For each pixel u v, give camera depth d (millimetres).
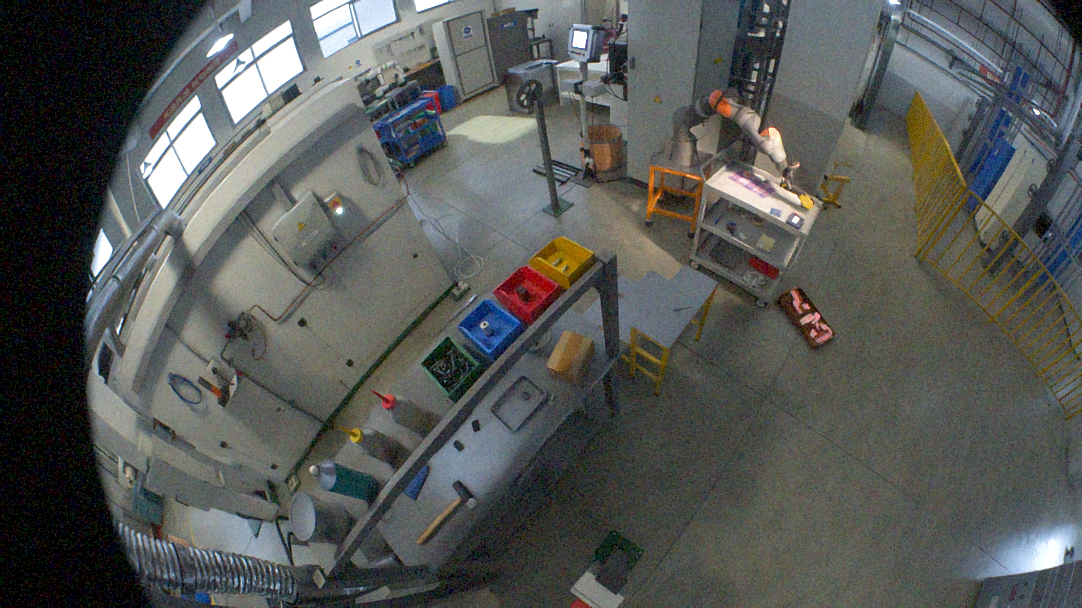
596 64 3619
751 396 2065
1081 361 1855
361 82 3878
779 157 1610
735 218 2217
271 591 291
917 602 1250
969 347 2243
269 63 1865
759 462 1857
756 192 1911
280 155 830
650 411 2024
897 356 2200
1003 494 1486
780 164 1642
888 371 2136
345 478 497
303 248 1178
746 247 2038
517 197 3071
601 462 1872
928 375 2109
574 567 1573
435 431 619
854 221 3017
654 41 1787
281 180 911
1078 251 1349
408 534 923
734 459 1871
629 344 1790
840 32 1268
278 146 791
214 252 693
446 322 2307
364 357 1997
